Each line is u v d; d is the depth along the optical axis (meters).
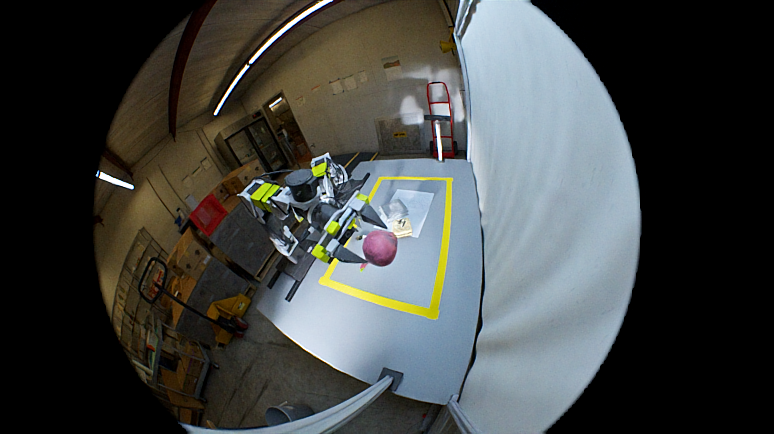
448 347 0.338
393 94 2.217
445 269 0.511
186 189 2.374
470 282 0.448
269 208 0.382
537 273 0.151
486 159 0.491
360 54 1.782
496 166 0.386
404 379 0.309
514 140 0.232
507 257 0.287
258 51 1.126
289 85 2.541
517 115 0.188
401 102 2.282
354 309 0.507
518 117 0.187
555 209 0.117
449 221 0.644
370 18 1.177
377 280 0.562
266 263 1.850
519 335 0.139
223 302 1.161
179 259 0.825
